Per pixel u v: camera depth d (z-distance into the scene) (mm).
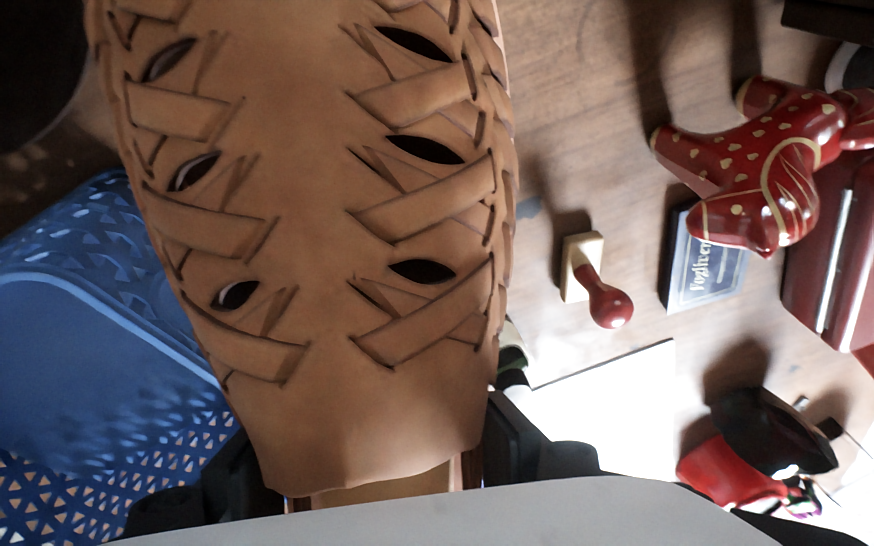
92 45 89
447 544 54
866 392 640
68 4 206
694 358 507
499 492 69
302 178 76
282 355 76
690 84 319
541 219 357
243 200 77
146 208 94
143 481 377
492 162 99
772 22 306
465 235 92
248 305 79
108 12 83
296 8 77
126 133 89
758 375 555
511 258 110
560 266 389
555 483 72
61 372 337
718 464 600
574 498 65
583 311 427
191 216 79
